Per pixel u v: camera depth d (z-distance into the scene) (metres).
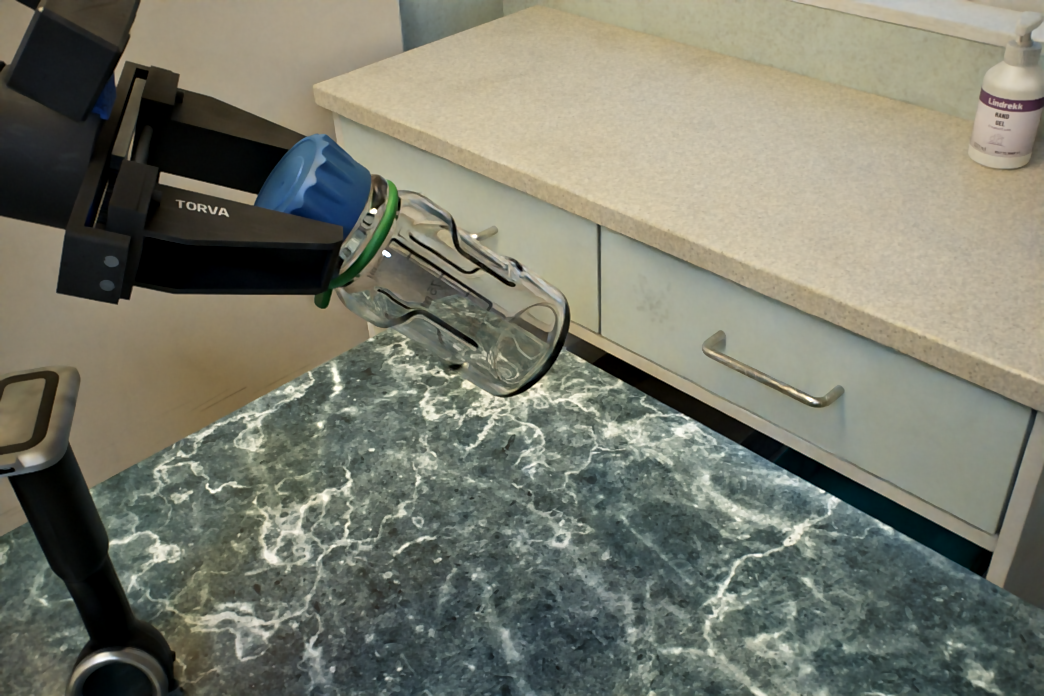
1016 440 0.877
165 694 0.517
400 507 0.655
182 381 1.484
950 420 0.917
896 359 0.930
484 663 0.555
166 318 1.424
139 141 0.415
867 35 1.271
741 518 0.633
